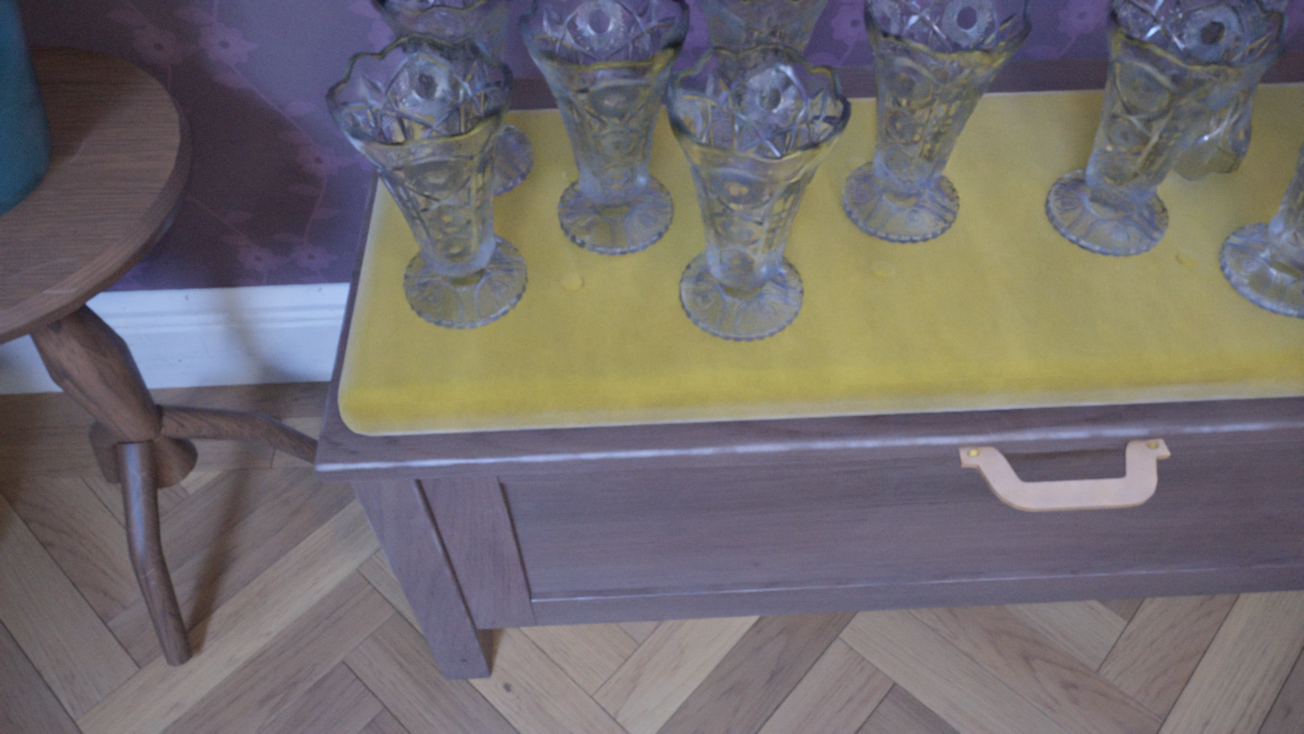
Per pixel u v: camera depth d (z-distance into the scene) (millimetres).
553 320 635
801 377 608
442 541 761
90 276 621
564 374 608
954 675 967
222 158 944
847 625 999
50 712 952
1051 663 973
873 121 755
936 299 643
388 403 602
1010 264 662
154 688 965
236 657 984
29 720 947
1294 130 745
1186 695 953
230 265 1057
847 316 635
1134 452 629
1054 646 984
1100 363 613
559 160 730
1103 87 846
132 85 730
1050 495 610
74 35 834
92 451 1135
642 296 647
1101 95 773
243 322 1107
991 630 995
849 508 765
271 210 998
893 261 665
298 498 1095
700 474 701
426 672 973
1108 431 630
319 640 994
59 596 1026
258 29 838
